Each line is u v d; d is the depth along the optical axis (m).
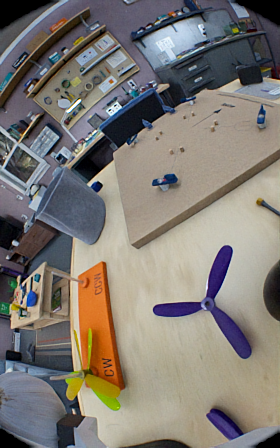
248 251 0.135
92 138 1.517
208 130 0.230
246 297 0.117
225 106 0.237
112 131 0.856
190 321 0.137
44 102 1.339
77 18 0.608
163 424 0.085
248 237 0.141
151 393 0.113
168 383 0.112
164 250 0.197
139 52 1.162
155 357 0.135
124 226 0.266
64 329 1.456
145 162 0.294
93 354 0.166
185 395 0.097
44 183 2.189
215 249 0.158
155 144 0.309
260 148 0.154
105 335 0.172
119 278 0.218
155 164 0.270
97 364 0.155
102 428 0.103
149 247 0.213
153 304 0.169
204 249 0.166
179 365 0.118
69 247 2.215
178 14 0.711
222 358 0.102
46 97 1.301
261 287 0.113
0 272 2.424
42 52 0.851
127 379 0.135
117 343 0.167
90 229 0.277
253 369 0.081
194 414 0.080
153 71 1.376
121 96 1.565
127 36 0.978
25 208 2.406
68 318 1.316
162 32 0.967
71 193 0.255
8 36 0.442
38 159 1.867
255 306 0.109
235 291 0.126
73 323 0.230
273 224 0.129
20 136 1.427
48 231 2.383
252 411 0.057
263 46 0.926
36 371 0.834
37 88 1.138
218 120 0.228
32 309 1.182
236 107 0.216
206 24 0.842
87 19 0.700
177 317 0.146
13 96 1.134
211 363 0.104
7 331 1.976
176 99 1.593
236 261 0.138
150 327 0.157
